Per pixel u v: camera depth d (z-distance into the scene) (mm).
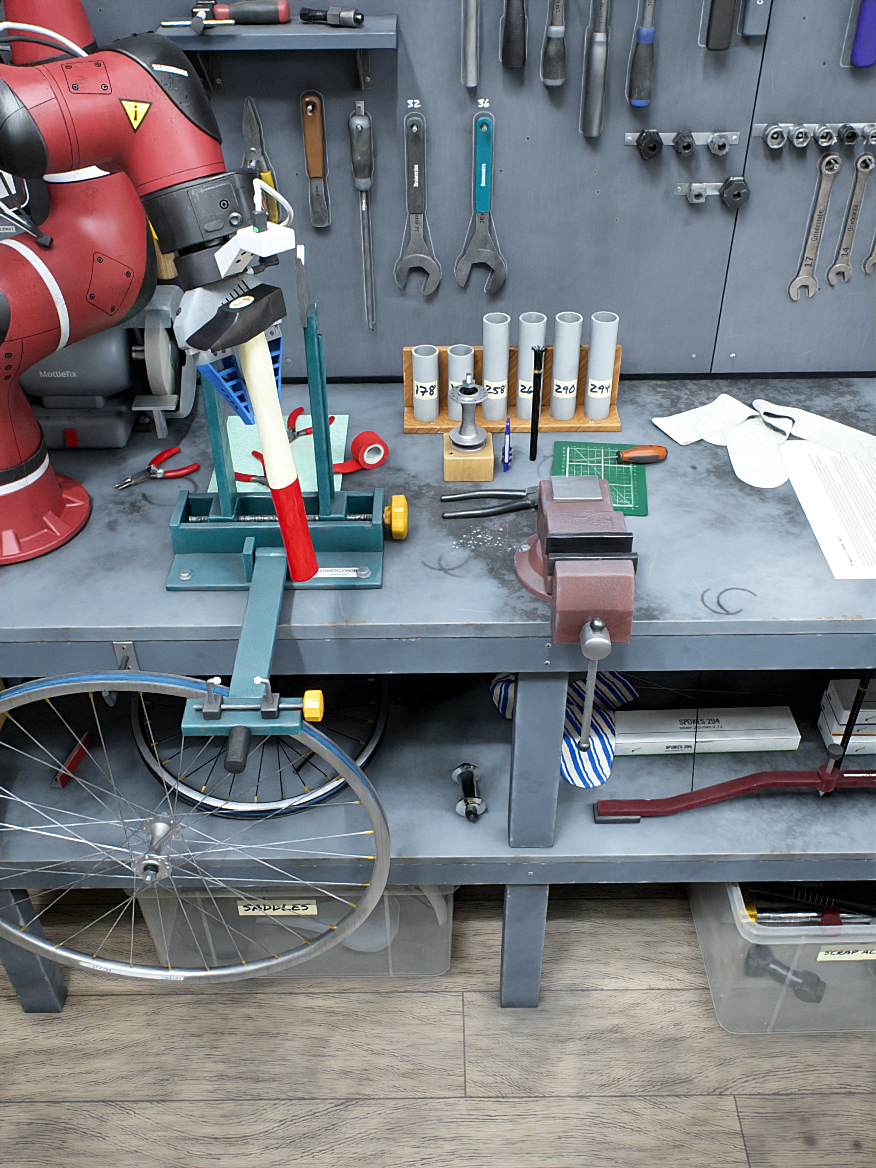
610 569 1215
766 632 1331
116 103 921
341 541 1402
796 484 1543
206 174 970
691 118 1509
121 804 1706
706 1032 1882
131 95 926
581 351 1637
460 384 1621
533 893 1706
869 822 1668
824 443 1622
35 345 1252
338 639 1336
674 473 1567
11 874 1647
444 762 1768
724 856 1628
